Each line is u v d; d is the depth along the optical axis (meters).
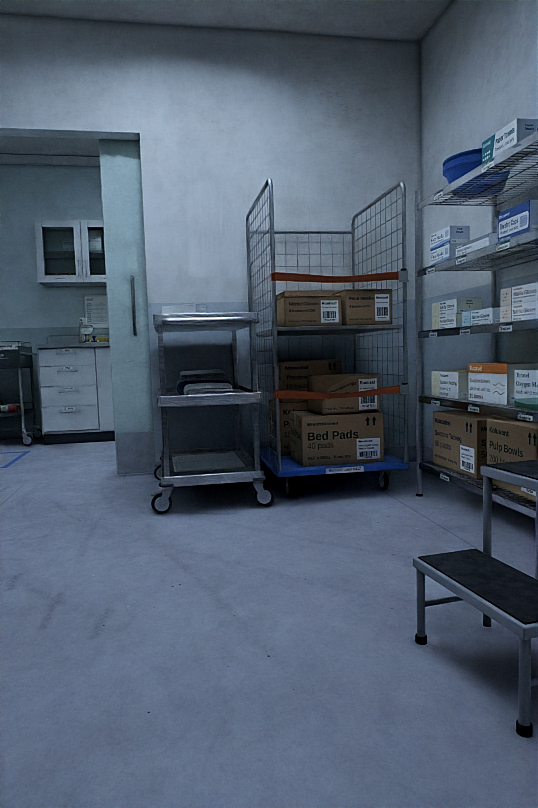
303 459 2.927
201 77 3.411
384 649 1.428
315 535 2.339
